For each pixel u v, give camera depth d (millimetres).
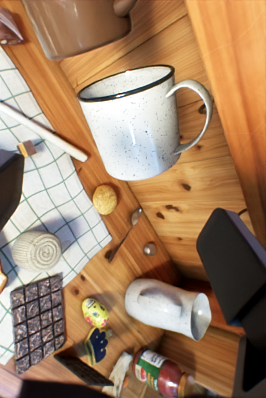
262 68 96
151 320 572
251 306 65
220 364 631
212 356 655
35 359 435
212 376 618
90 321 507
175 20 354
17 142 438
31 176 457
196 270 790
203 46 101
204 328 563
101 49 444
